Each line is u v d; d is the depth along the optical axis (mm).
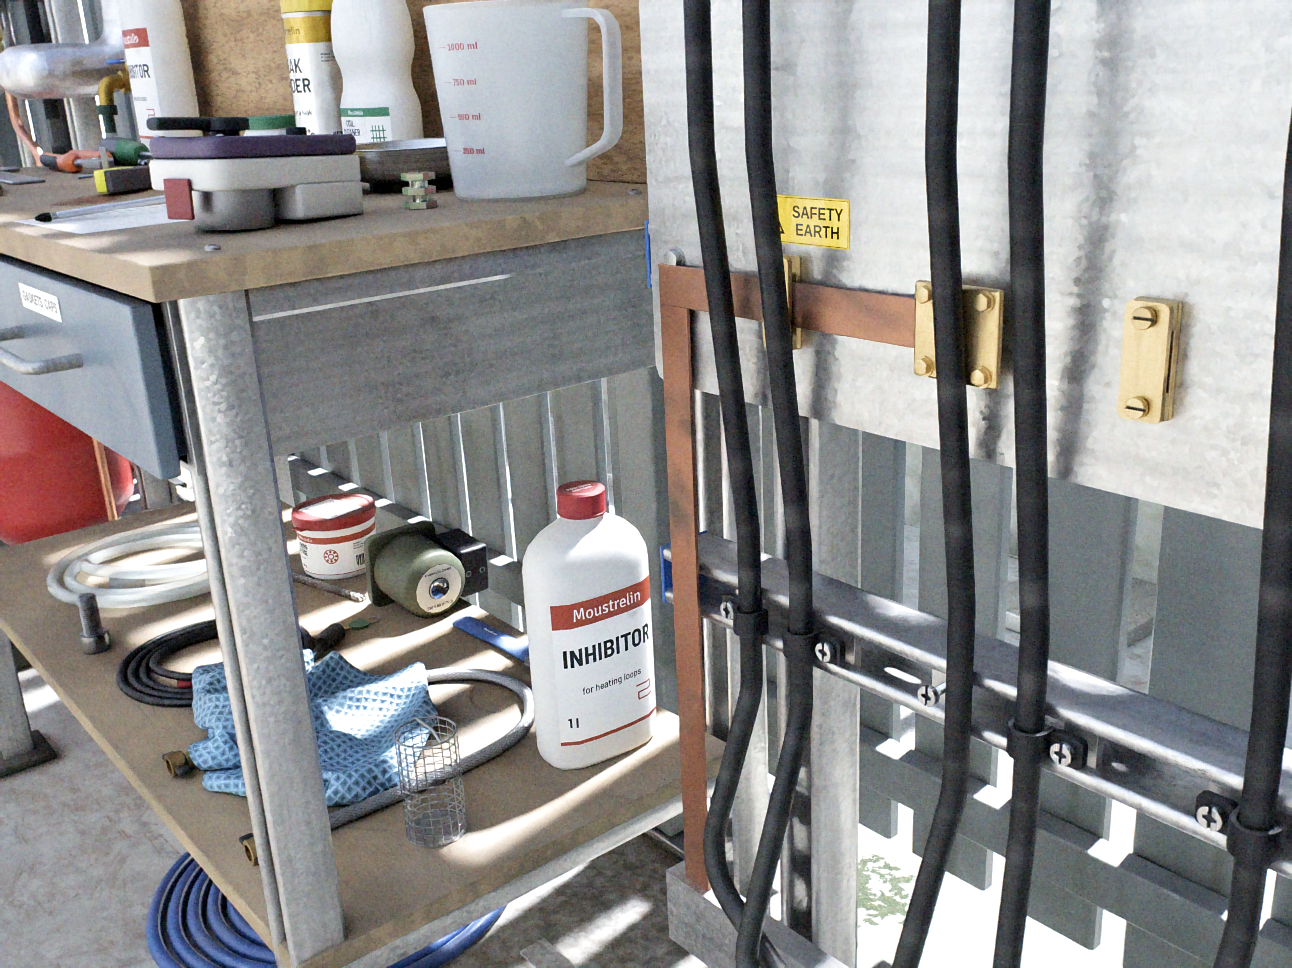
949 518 627
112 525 1795
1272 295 495
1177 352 531
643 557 1102
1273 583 503
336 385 842
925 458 1163
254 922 948
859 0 614
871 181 636
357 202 898
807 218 675
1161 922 1049
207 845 1034
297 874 874
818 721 839
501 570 1778
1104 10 520
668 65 731
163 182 815
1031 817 646
